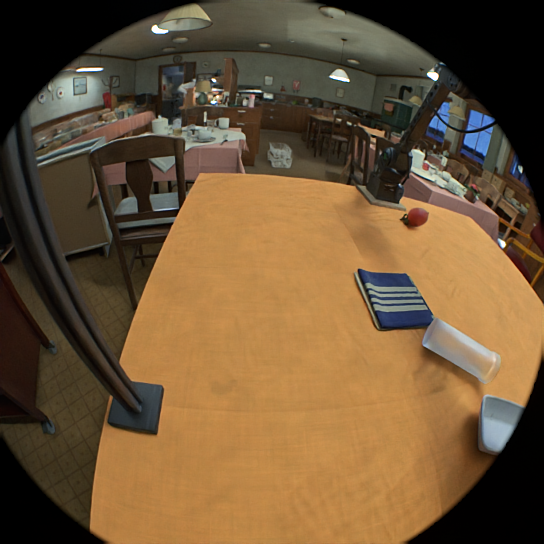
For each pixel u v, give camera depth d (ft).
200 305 1.256
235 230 1.776
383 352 1.116
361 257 1.668
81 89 10.005
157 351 1.045
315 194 2.399
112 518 0.503
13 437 2.193
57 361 3.441
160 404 0.850
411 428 0.827
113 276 5.096
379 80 16.718
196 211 1.957
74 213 4.538
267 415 0.885
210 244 1.634
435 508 0.536
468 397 0.902
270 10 6.061
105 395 3.216
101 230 5.112
